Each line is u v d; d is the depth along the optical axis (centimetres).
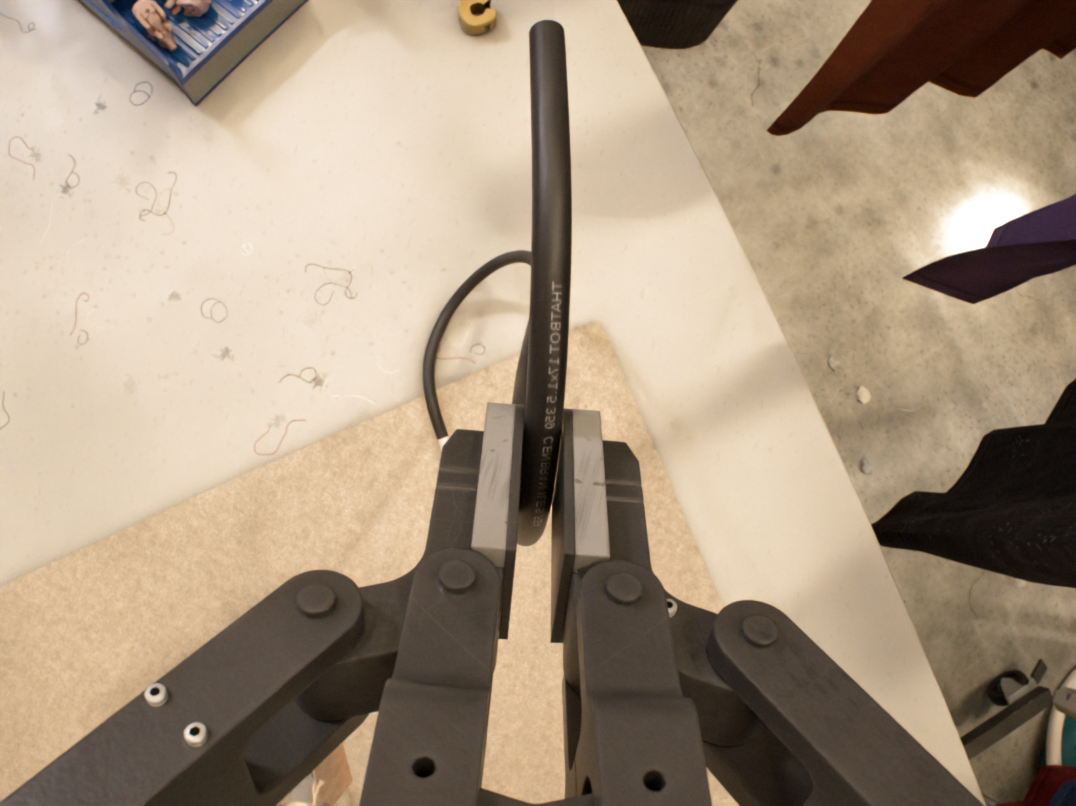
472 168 46.5
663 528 45.2
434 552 11.9
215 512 42.4
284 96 45.7
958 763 46.2
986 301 148.9
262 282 44.4
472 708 8.8
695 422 46.5
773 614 10.8
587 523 12.1
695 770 8.4
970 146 152.3
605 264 46.8
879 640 46.4
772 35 149.5
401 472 43.7
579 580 11.7
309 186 45.3
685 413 46.4
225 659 9.5
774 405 47.1
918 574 141.5
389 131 46.2
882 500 142.1
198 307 43.9
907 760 9.2
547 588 43.9
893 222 148.2
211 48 42.5
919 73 51.0
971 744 125.3
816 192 146.9
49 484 41.9
